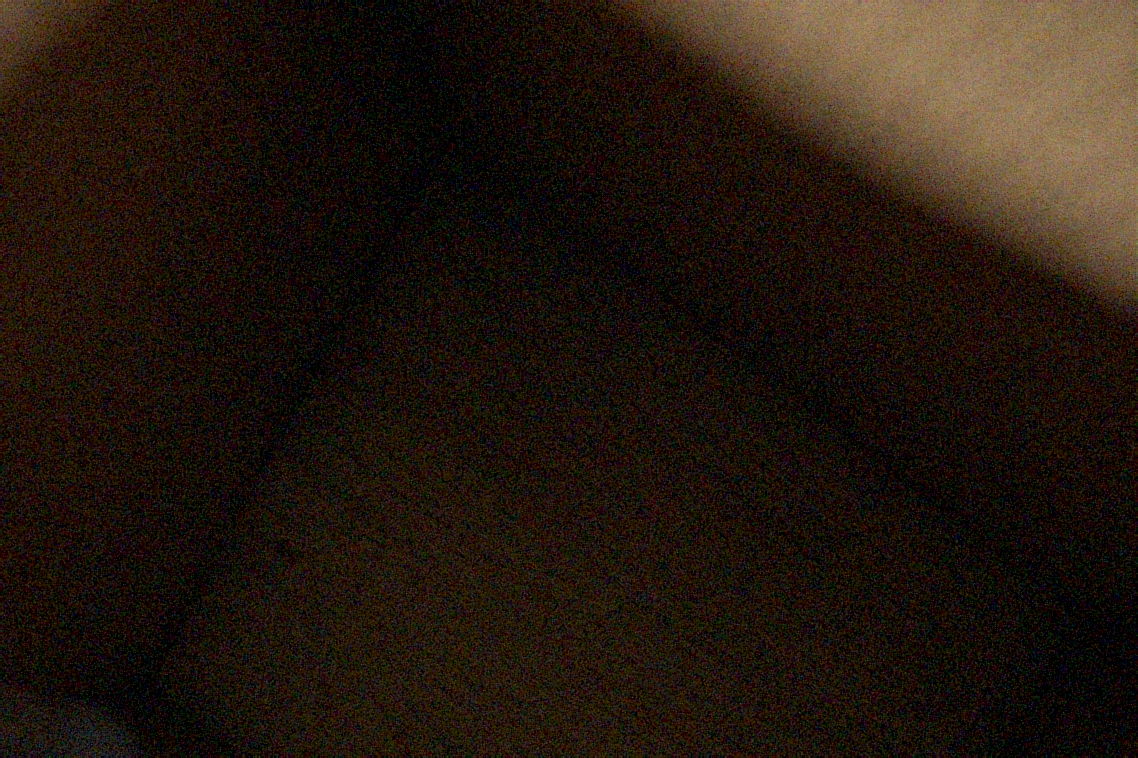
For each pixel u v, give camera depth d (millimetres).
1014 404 251
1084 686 411
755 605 454
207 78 219
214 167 248
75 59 166
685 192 287
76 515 274
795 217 242
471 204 462
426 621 454
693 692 452
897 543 455
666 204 312
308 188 321
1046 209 151
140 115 199
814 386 405
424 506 456
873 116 167
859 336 299
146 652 413
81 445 255
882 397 347
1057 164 138
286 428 458
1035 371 219
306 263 360
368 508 456
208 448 362
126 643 379
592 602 454
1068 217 148
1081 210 144
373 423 458
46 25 153
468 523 456
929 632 453
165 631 426
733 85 195
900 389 321
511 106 327
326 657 453
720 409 458
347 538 455
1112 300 160
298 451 457
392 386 458
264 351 367
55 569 277
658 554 455
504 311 460
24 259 184
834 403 407
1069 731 403
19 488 230
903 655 453
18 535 241
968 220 175
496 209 462
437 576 455
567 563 455
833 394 395
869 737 451
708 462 457
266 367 380
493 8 249
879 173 185
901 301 243
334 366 459
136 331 254
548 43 246
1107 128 121
